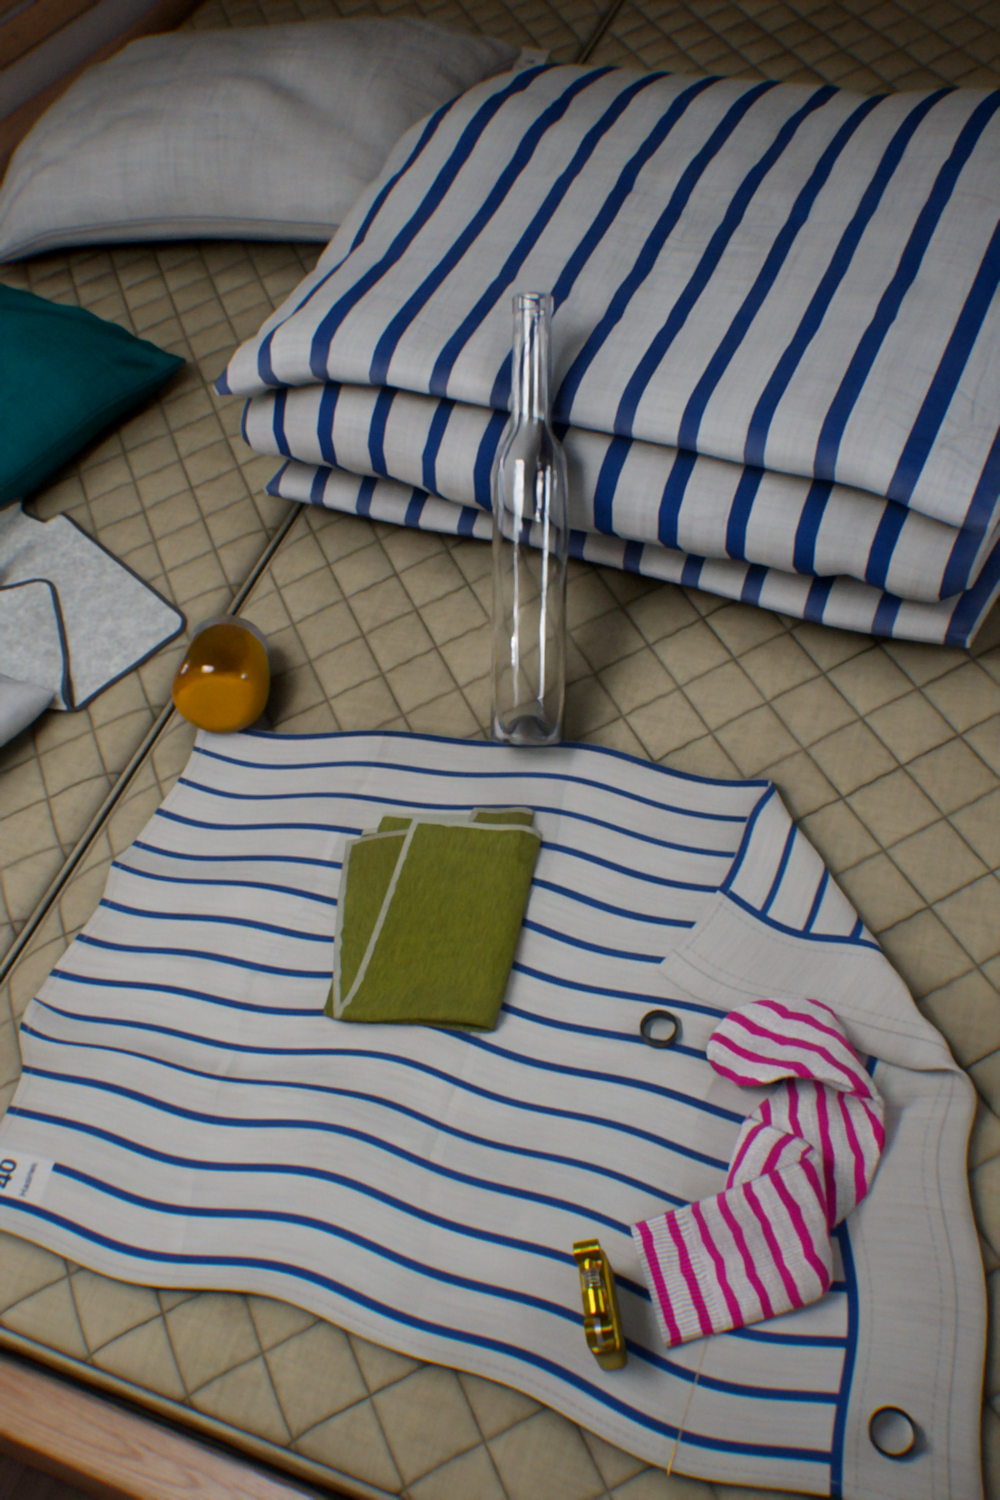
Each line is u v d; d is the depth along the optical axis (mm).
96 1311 871
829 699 1040
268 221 1517
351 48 1542
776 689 1056
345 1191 878
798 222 1103
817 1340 768
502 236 1154
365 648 1173
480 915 970
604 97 1240
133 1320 863
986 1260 782
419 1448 784
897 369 964
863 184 1105
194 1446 868
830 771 1002
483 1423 785
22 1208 916
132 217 1563
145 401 1458
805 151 1151
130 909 1047
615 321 1075
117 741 1172
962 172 1071
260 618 1221
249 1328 845
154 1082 943
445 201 1195
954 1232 786
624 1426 761
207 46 1600
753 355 1014
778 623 1096
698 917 944
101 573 1303
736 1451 742
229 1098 924
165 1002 992
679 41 1683
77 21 2016
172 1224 888
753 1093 861
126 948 1027
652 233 1126
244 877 1036
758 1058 859
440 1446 782
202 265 1602
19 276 1670
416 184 1221
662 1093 874
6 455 1333
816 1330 771
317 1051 942
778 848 951
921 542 950
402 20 1615
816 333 1015
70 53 2026
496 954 943
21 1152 942
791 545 990
